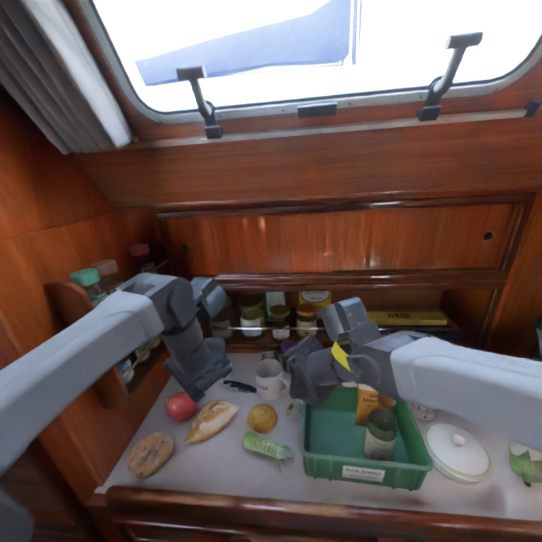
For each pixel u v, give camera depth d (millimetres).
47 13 299
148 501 461
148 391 673
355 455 538
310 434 587
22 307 375
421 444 475
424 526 407
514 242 622
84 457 476
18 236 373
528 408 170
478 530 397
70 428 447
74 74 335
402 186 522
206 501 450
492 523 399
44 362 222
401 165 485
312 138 452
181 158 496
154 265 683
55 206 460
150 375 683
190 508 456
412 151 462
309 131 431
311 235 694
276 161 491
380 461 451
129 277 607
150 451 570
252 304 856
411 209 652
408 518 411
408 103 400
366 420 586
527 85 373
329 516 423
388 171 496
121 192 571
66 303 418
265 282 734
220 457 555
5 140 384
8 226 386
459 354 228
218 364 435
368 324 358
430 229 668
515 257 650
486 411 196
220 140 451
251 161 494
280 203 652
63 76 346
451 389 220
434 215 653
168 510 467
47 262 412
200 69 336
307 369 417
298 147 466
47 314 411
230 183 537
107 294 500
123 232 589
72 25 329
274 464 535
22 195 406
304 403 573
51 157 454
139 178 538
